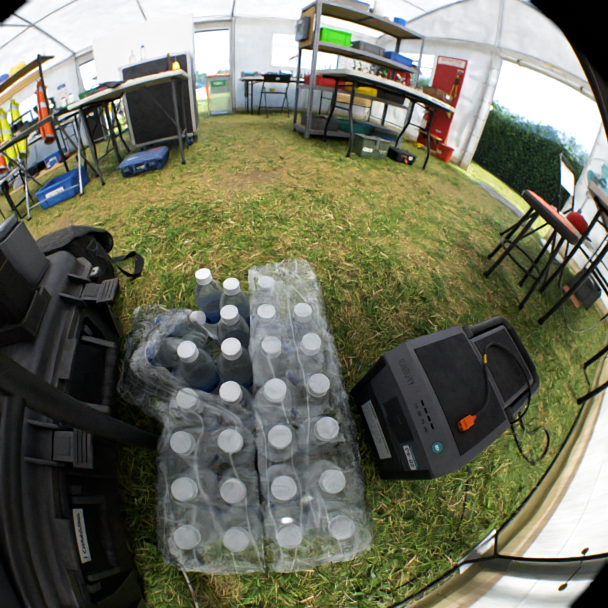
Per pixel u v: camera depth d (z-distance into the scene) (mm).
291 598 253
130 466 393
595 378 486
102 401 310
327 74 1212
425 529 326
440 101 1106
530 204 494
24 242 230
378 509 367
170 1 954
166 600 220
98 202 1095
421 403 292
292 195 1066
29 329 205
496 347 333
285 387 317
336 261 783
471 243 985
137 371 518
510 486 341
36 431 185
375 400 401
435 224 1041
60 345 276
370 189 1204
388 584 248
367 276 749
